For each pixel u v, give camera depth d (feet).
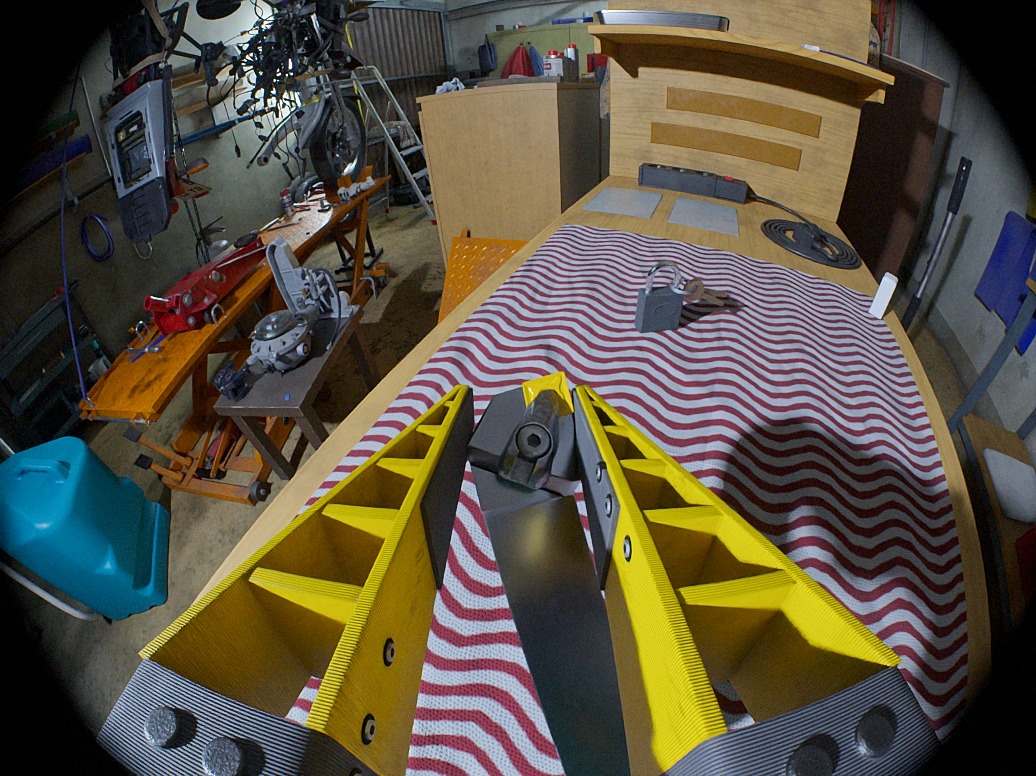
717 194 2.128
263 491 3.829
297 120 5.248
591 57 6.882
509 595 0.305
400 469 0.221
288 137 8.628
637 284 1.322
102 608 2.254
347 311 4.046
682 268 1.407
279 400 3.081
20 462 1.597
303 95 5.388
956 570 0.445
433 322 6.251
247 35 5.826
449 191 5.064
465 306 1.287
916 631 0.399
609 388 0.954
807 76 1.448
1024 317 1.854
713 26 1.267
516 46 10.855
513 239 5.288
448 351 1.107
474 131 4.319
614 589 0.187
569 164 4.724
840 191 1.812
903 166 3.060
